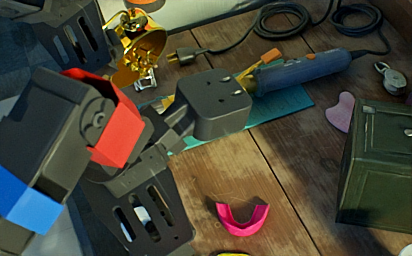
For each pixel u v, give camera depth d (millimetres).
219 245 683
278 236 686
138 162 420
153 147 416
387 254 665
